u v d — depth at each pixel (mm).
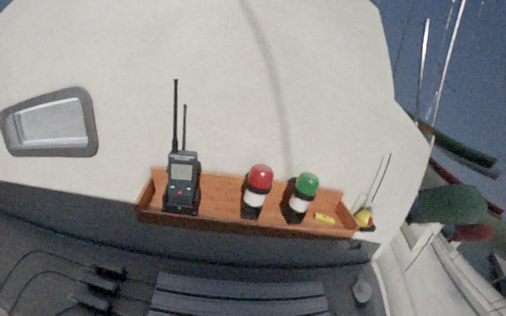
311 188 299
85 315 448
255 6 188
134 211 557
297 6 150
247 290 496
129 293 532
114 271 542
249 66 272
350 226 315
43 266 576
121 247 699
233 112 335
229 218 390
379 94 174
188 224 372
